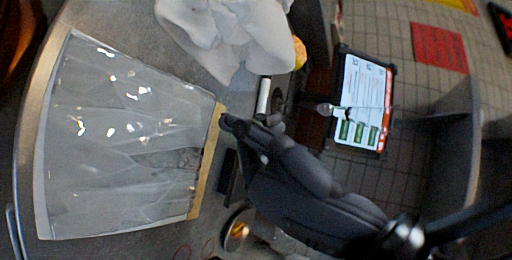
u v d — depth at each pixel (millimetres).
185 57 166
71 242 77
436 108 393
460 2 354
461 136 246
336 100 387
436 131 379
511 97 216
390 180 437
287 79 435
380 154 386
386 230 59
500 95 254
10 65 159
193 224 220
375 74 387
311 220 78
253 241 451
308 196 83
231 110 256
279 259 389
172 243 186
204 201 235
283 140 101
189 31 135
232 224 286
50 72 64
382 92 387
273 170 101
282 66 173
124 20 102
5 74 148
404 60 482
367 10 577
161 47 140
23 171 50
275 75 368
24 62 207
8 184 237
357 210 72
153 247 159
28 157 54
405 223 56
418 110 436
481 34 305
